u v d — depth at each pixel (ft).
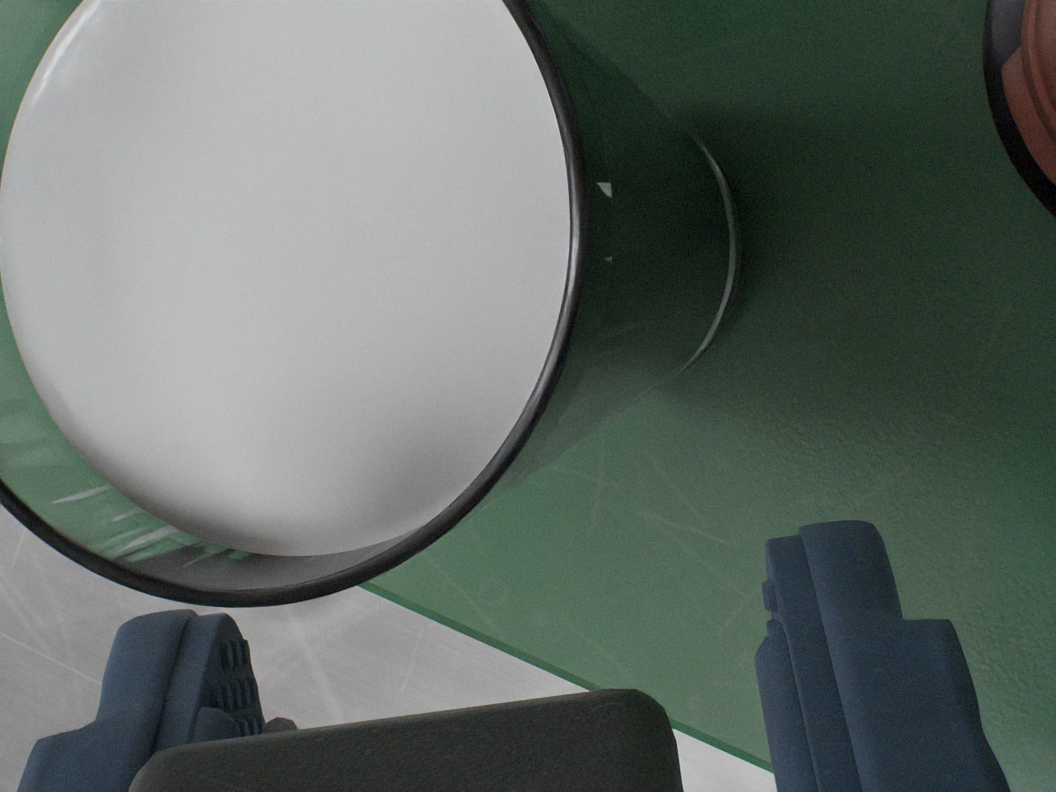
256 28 0.955
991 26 1.179
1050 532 1.298
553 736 0.468
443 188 0.934
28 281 0.991
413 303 0.939
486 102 0.927
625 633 1.373
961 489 1.311
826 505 1.335
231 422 0.965
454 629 1.412
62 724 1.536
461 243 0.932
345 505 0.951
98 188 0.979
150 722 0.714
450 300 0.934
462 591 1.403
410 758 0.468
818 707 0.672
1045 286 1.293
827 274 1.329
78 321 0.984
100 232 0.980
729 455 1.350
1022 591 1.303
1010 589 1.305
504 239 0.927
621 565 1.372
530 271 0.924
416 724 0.480
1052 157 1.166
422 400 0.940
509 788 0.453
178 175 0.968
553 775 0.455
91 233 0.981
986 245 1.302
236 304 0.962
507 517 1.392
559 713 0.475
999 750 1.311
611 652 1.376
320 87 0.948
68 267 0.985
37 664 1.539
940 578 1.317
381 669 1.467
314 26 0.947
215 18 0.960
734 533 1.351
